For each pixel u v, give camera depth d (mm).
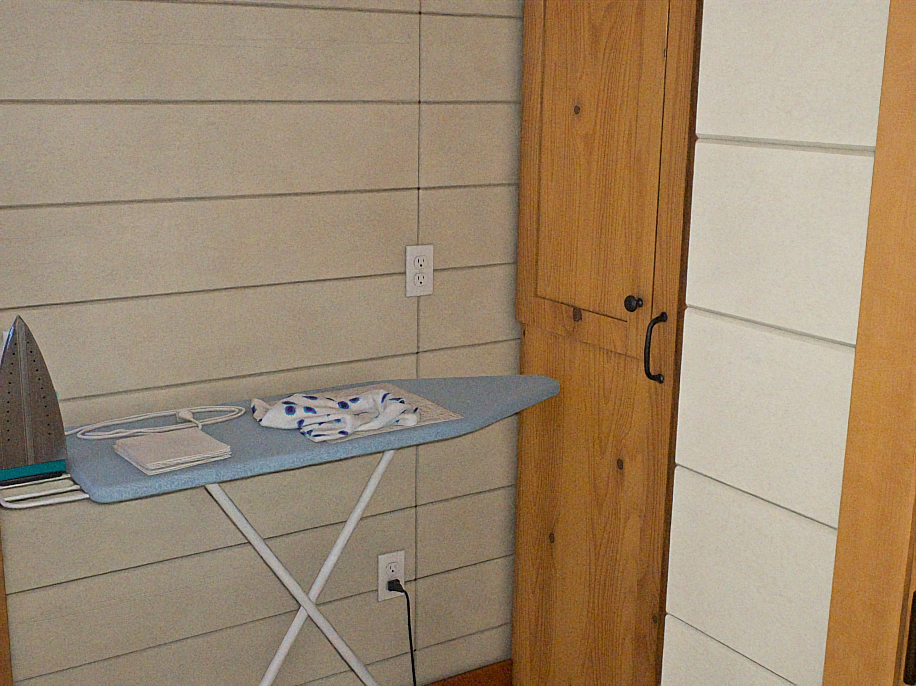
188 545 2404
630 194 2357
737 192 1198
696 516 1305
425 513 2726
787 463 1182
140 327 2251
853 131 1068
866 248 1052
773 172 1155
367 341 2541
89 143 2127
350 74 2388
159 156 2203
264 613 2538
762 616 1236
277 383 2442
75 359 2194
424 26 2459
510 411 2366
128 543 2330
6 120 2040
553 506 2726
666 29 2206
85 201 2144
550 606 2782
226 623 2491
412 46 2454
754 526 1231
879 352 1053
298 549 2552
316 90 2353
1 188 2059
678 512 1329
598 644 2639
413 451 2670
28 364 1890
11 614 2227
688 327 1281
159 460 1945
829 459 1136
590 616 2652
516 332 2764
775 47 1133
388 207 2502
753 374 1208
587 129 2448
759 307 1191
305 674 2631
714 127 1213
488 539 2849
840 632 1128
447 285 2628
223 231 2306
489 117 2596
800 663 1198
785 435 1180
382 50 2417
